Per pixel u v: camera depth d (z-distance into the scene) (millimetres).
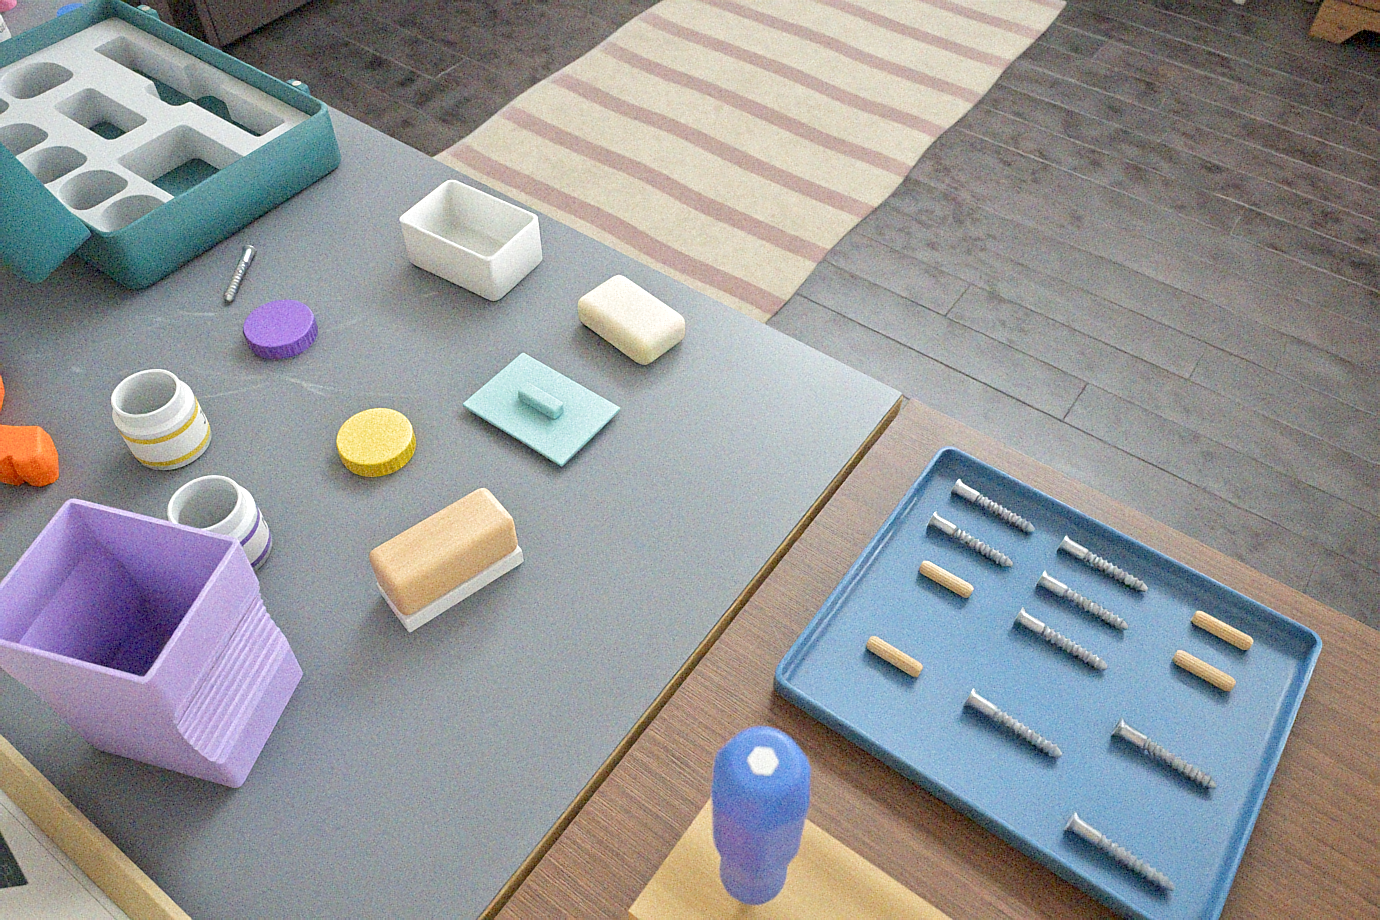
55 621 462
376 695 530
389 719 522
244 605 467
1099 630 557
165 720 438
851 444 640
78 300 707
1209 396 1710
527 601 566
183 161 796
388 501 606
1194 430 1663
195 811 491
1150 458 1624
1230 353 1774
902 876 478
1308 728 528
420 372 671
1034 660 545
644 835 488
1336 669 549
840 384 671
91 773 502
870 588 570
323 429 639
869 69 2302
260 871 475
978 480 618
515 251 703
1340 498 1582
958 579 566
